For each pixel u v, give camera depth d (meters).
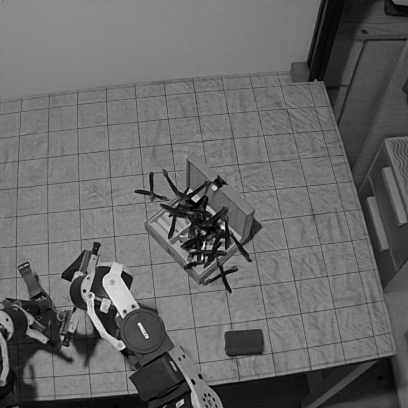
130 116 1.356
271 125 1.353
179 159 1.303
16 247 1.191
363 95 1.800
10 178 1.270
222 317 1.133
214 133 1.338
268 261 1.192
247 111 1.371
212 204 1.187
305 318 1.135
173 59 1.347
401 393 1.784
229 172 1.290
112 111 1.362
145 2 1.175
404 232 1.710
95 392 1.054
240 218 1.118
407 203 1.690
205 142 1.326
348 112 1.874
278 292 1.160
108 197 1.253
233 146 1.322
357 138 2.022
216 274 1.176
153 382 0.786
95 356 1.088
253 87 1.406
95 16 1.189
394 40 1.577
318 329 1.124
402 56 1.490
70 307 1.133
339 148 1.329
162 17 1.222
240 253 1.199
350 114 1.885
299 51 1.373
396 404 1.821
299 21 1.281
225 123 1.352
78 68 1.325
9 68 1.283
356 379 1.866
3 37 1.193
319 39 1.284
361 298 1.156
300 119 1.364
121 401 1.819
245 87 1.406
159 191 1.263
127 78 1.383
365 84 1.750
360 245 1.213
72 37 1.233
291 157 1.313
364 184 2.018
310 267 1.187
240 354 1.098
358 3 1.589
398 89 1.605
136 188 1.265
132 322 0.792
